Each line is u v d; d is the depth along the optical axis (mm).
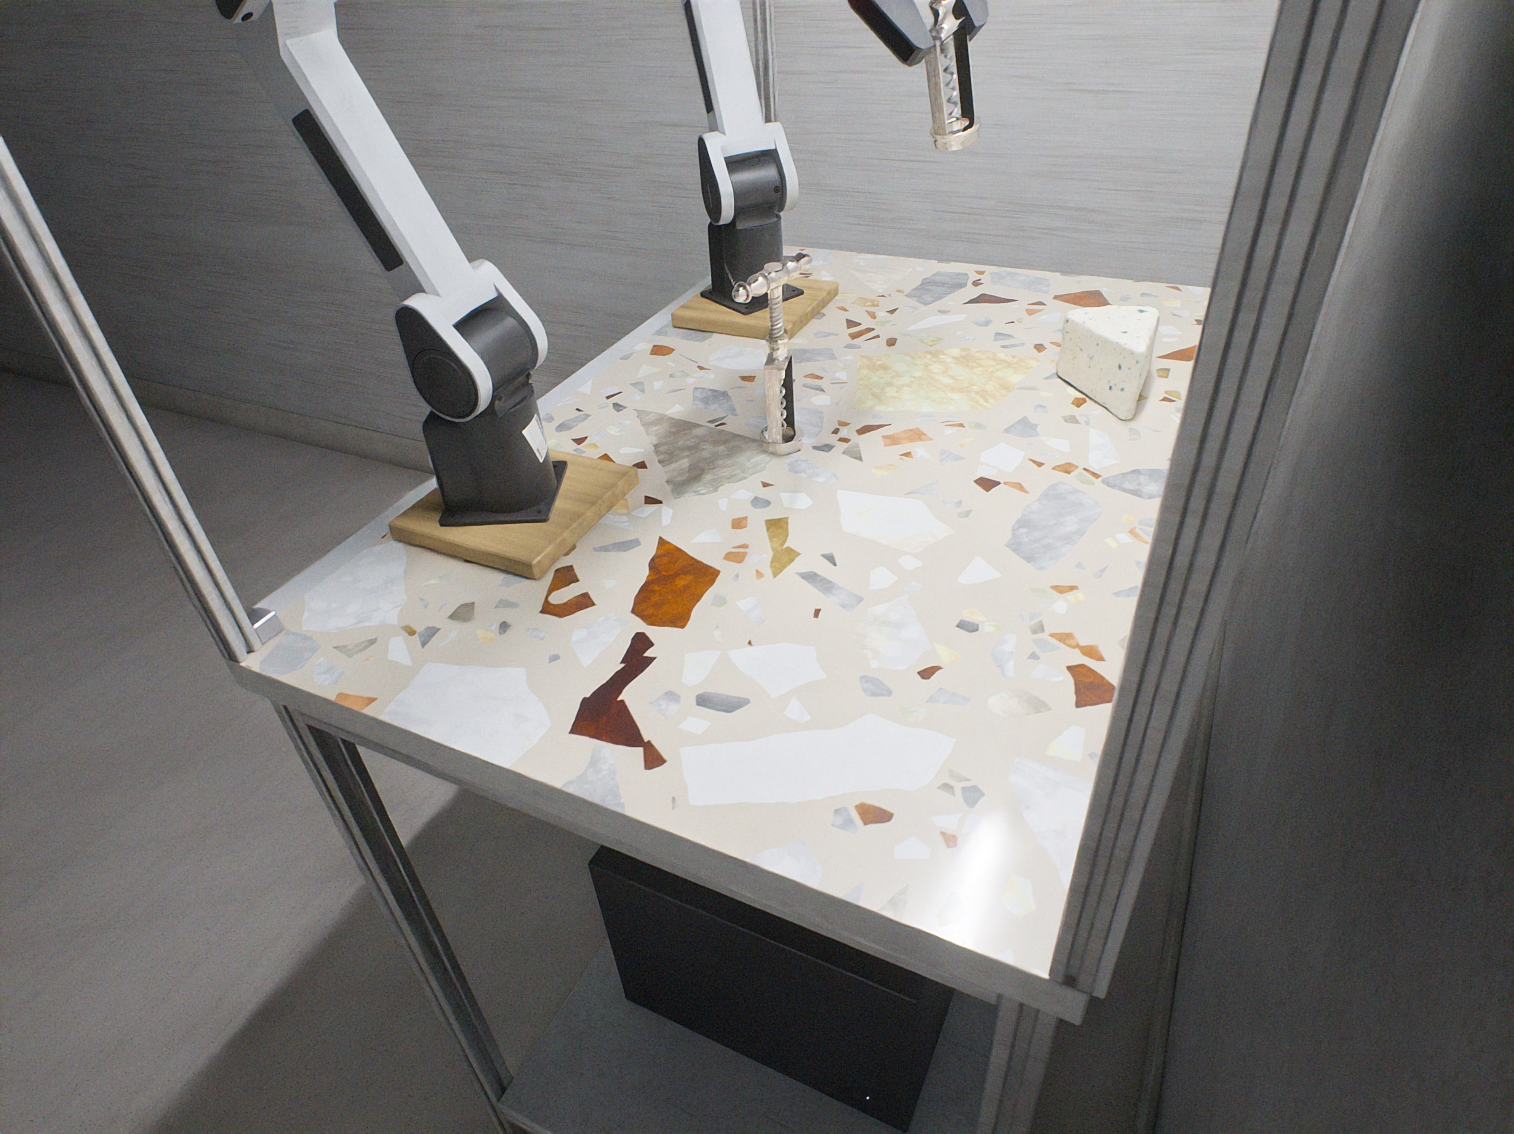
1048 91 1450
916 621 651
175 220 2559
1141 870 373
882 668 616
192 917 1561
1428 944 427
